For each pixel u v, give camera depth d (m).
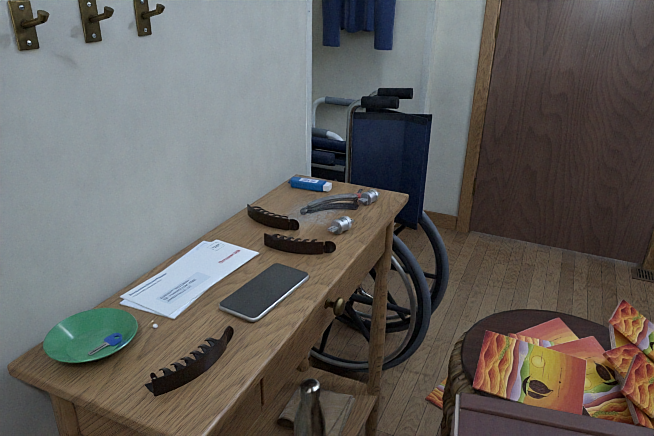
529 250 2.598
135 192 0.856
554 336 1.124
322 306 0.920
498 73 2.413
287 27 1.200
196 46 0.926
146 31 0.806
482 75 2.432
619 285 2.317
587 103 2.308
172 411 0.609
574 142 2.389
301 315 0.784
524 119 2.441
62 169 0.721
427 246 2.616
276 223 1.043
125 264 0.867
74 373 0.663
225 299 0.802
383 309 1.317
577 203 2.483
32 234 0.697
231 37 1.014
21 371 0.667
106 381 0.651
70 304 0.778
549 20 2.250
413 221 1.572
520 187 2.566
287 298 0.824
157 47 0.840
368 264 1.130
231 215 1.133
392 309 1.599
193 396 0.631
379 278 1.282
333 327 2.002
